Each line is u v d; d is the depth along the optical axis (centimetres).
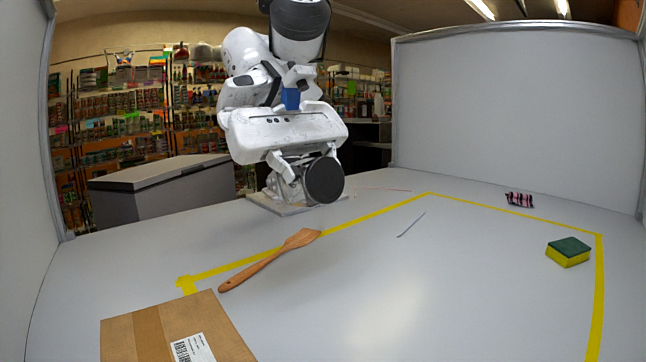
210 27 443.8
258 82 36.8
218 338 32.1
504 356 26.6
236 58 39.8
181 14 399.5
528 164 96.5
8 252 22.9
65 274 41.4
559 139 83.8
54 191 52.7
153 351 27.8
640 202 55.9
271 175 94.7
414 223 71.4
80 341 25.6
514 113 96.8
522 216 71.7
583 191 78.9
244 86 35.4
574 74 71.9
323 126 41.9
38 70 39.9
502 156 105.2
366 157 242.0
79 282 39.9
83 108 210.4
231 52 40.4
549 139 87.2
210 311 37.4
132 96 246.8
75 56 290.1
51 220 51.7
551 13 336.8
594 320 26.7
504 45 91.7
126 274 45.7
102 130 231.7
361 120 229.0
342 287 45.0
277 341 32.8
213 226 72.0
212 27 446.4
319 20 37.0
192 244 60.8
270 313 38.5
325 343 32.6
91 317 31.5
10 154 27.8
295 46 40.6
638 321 20.5
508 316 33.6
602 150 69.6
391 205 86.5
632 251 40.5
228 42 41.1
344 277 48.0
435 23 540.4
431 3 429.2
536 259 47.7
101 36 313.1
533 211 75.1
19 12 15.2
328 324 36.2
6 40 14.6
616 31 47.5
